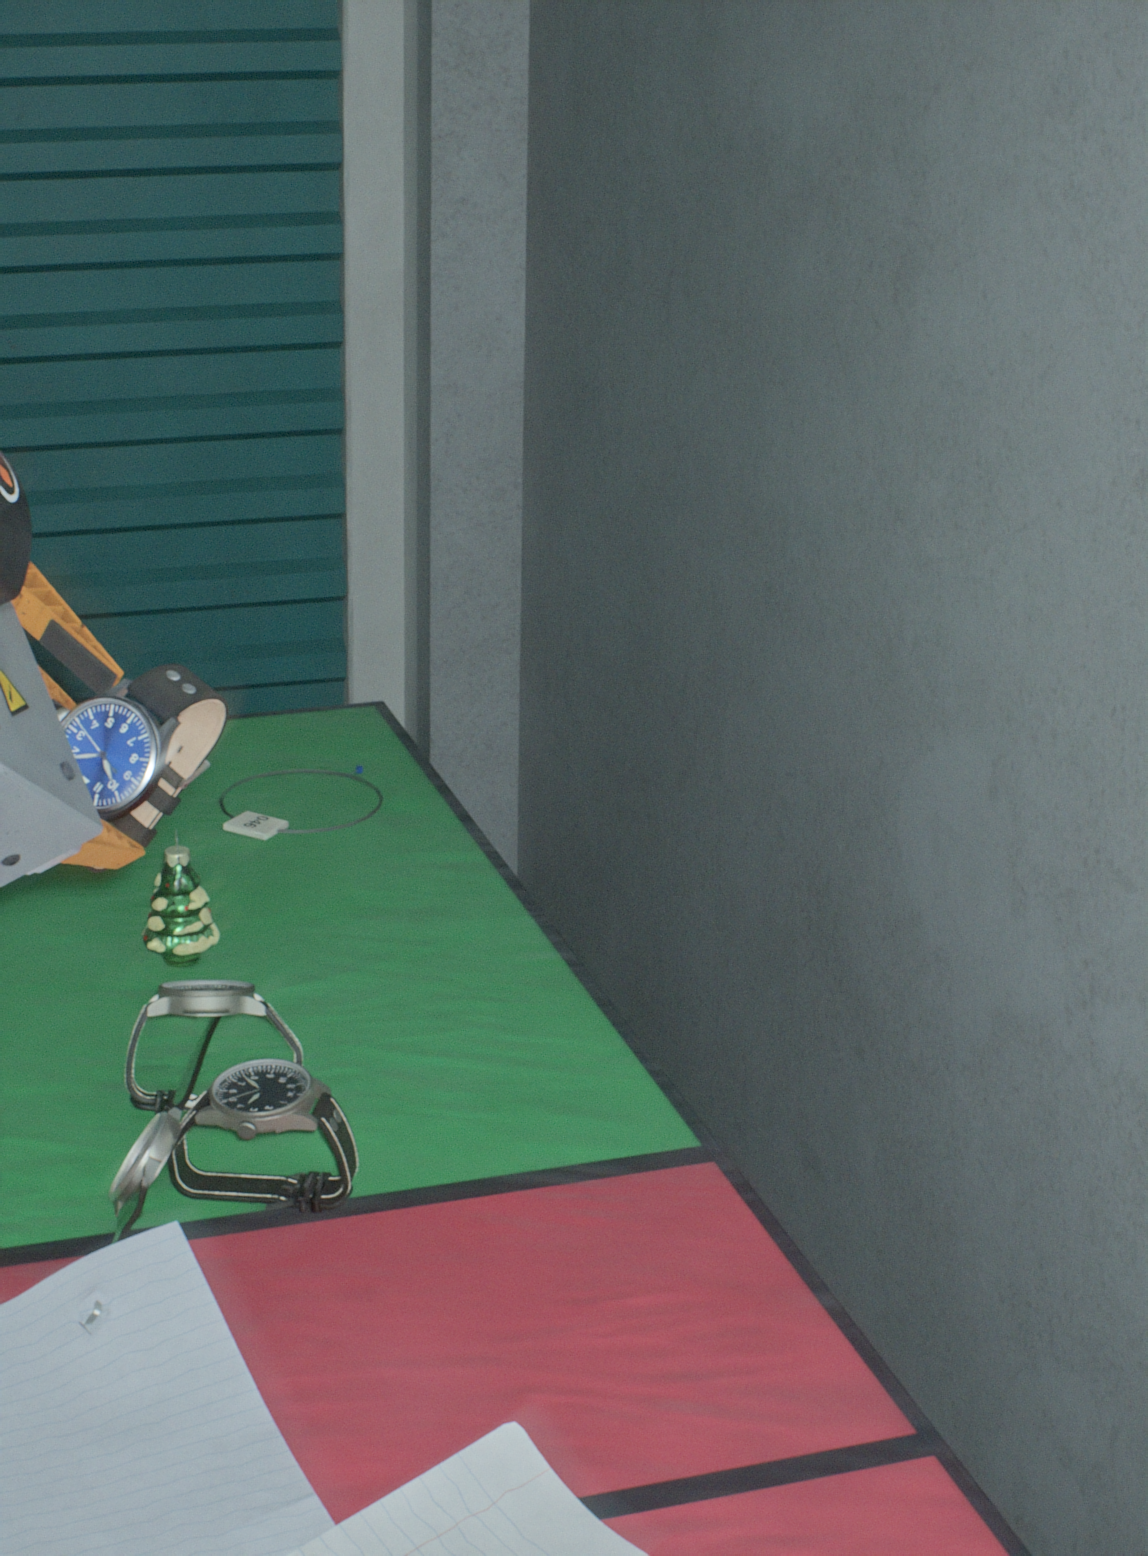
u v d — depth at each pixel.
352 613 2.372
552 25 2.057
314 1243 1.071
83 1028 1.240
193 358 2.270
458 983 1.292
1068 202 1.264
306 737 1.595
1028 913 1.380
